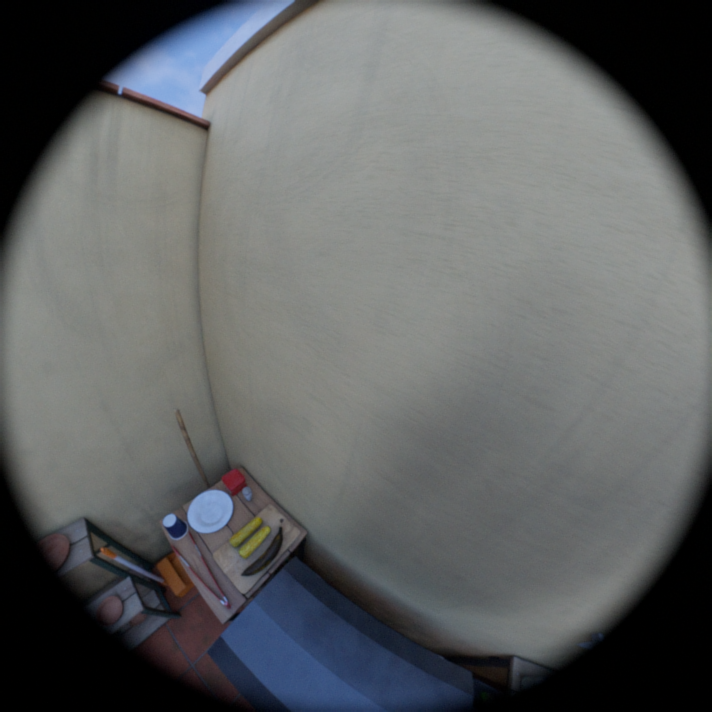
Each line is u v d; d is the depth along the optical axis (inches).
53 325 12.79
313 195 12.85
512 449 10.20
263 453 29.64
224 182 18.32
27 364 10.88
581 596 8.28
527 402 9.27
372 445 16.11
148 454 27.74
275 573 34.84
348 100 9.28
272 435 25.61
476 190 7.97
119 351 20.68
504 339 9.29
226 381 29.83
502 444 10.49
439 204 9.11
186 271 25.63
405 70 7.06
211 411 38.50
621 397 6.47
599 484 7.47
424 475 14.13
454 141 7.59
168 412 29.93
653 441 5.60
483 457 11.31
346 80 8.78
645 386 5.70
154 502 29.95
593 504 7.73
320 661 12.04
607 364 6.68
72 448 16.38
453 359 11.02
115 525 22.53
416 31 5.69
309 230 13.86
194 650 18.89
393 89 7.83
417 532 16.30
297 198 13.64
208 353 31.73
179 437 33.04
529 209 7.02
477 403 10.84
